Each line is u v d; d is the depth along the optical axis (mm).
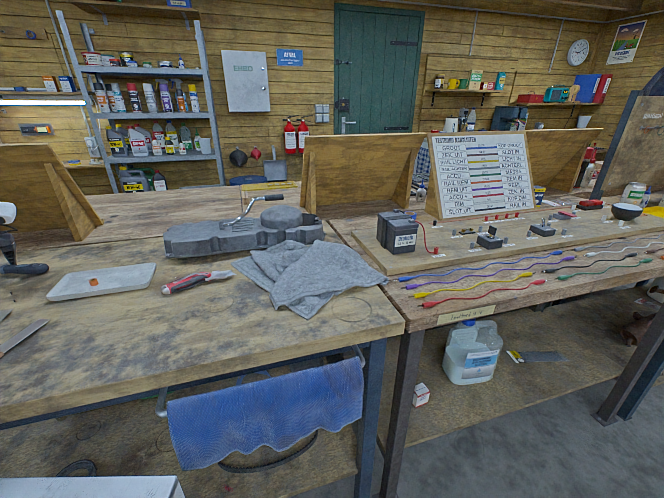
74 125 2517
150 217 1141
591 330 1598
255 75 2615
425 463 1195
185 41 2500
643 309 1761
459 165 1128
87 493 421
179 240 805
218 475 883
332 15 2724
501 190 1173
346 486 1122
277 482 867
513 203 1185
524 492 1108
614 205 1096
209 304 660
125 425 1016
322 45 2800
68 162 2506
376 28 2871
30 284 726
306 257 805
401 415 845
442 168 1108
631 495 1102
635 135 1242
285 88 2859
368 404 746
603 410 1350
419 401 1106
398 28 2927
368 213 1195
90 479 437
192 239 811
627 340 1493
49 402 460
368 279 741
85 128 2547
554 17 3315
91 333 577
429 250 863
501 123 3455
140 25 2378
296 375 543
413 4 2879
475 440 1277
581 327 1618
